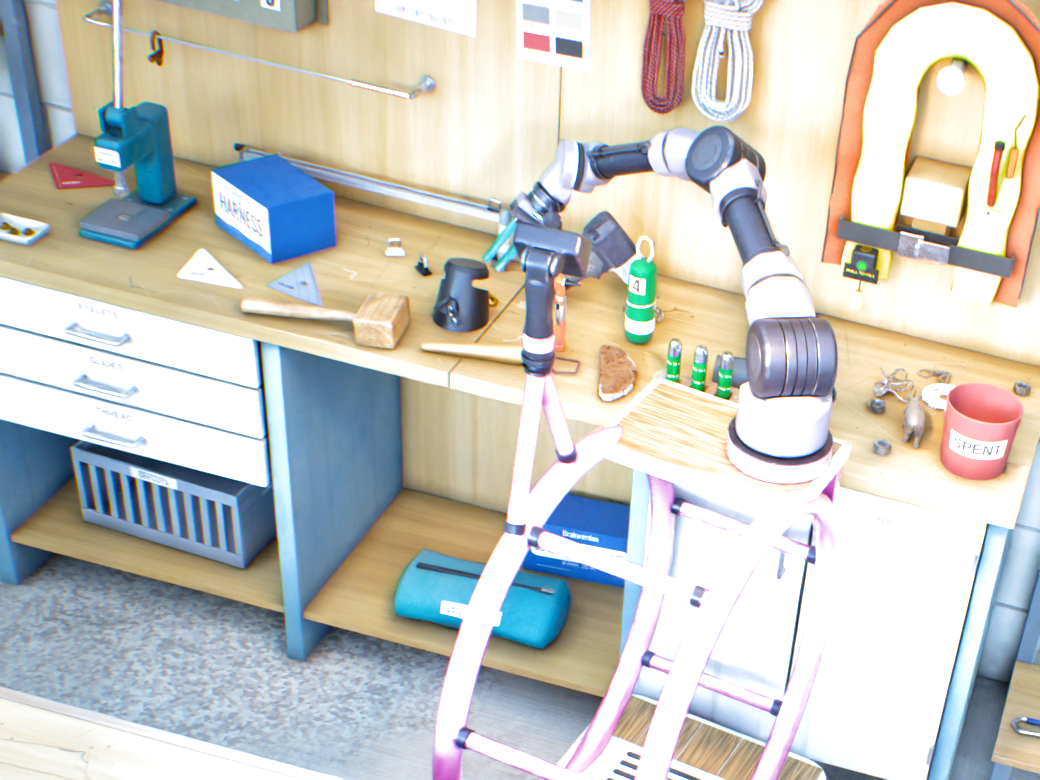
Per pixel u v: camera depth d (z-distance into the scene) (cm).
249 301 325.0
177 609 387.9
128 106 365.4
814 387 275.9
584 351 333.9
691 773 332.5
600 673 371.1
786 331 271.9
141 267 333.7
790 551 317.6
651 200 351.7
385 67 346.8
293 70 351.7
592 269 344.7
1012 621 399.2
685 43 330.0
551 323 252.2
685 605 344.0
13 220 339.1
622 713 336.6
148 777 240.5
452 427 398.5
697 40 329.1
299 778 244.8
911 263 347.5
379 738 365.9
